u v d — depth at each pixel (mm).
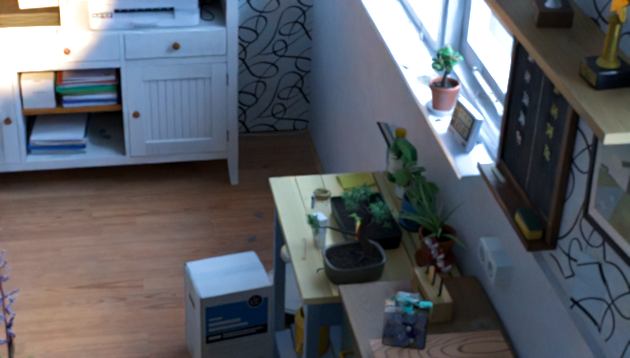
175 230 4619
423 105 3088
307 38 5119
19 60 4495
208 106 4728
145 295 4243
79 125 4834
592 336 2297
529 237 2456
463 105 2884
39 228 4620
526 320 2603
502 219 2720
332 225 3214
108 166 5050
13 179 4945
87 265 4403
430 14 3533
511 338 2712
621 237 2096
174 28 4541
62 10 4419
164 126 4747
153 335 4043
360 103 4196
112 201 4802
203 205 4784
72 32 4493
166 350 3973
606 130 1818
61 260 4430
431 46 3406
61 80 4636
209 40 4563
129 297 4231
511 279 2682
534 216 2484
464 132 2868
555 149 2390
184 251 4492
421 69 3281
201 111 4735
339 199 3256
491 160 2837
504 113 2659
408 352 2647
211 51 4589
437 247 2981
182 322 4108
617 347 2183
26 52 4481
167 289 4276
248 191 4884
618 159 2084
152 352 3963
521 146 2587
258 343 3840
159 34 4520
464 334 2707
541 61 2053
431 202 3184
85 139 4776
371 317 2760
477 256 2928
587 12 2222
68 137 4743
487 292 2867
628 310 2125
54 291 4259
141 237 4573
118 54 4539
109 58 4543
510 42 4404
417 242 3146
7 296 3125
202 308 3689
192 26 4561
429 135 3302
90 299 4219
